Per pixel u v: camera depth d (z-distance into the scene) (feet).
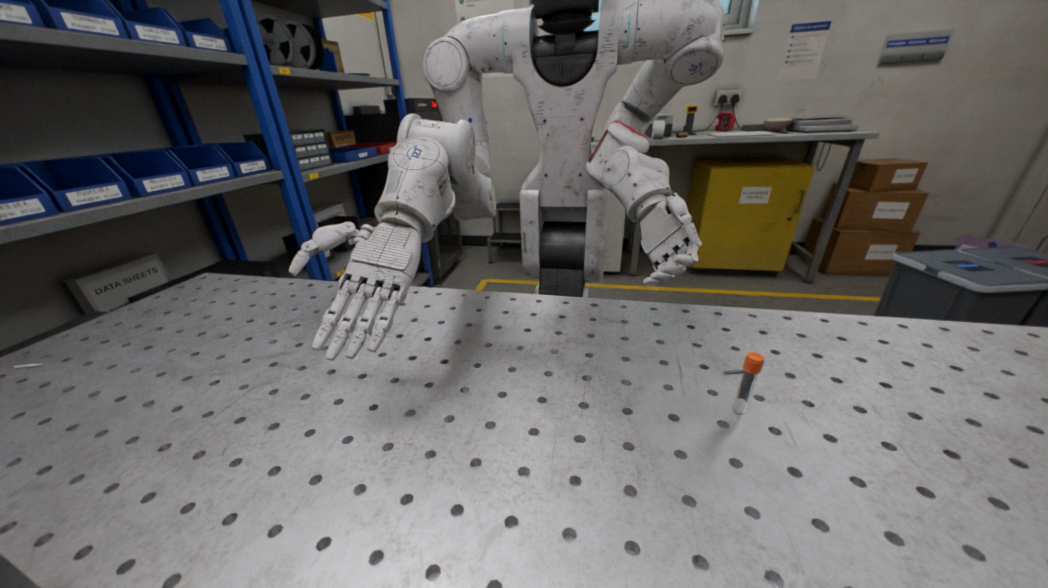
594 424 1.393
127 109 4.193
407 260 1.450
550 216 3.004
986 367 1.565
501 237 9.835
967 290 4.233
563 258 2.950
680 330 1.930
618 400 1.499
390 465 1.276
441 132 1.710
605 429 1.369
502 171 10.170
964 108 7.559
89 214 2.799
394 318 2.196
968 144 7.799
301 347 1.966
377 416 1.487
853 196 7.745
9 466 1.372
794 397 1.466
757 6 7.538
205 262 5.134
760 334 1.862
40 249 3.604
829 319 1.953
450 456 1.296
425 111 7.558
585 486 1.169
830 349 1.726
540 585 0.933
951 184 8.166
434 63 2.420
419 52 9.275
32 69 3.483
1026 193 7.758
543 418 1.433
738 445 1.278
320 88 6.571
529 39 2.257
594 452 1.281
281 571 0.992
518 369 1.709
